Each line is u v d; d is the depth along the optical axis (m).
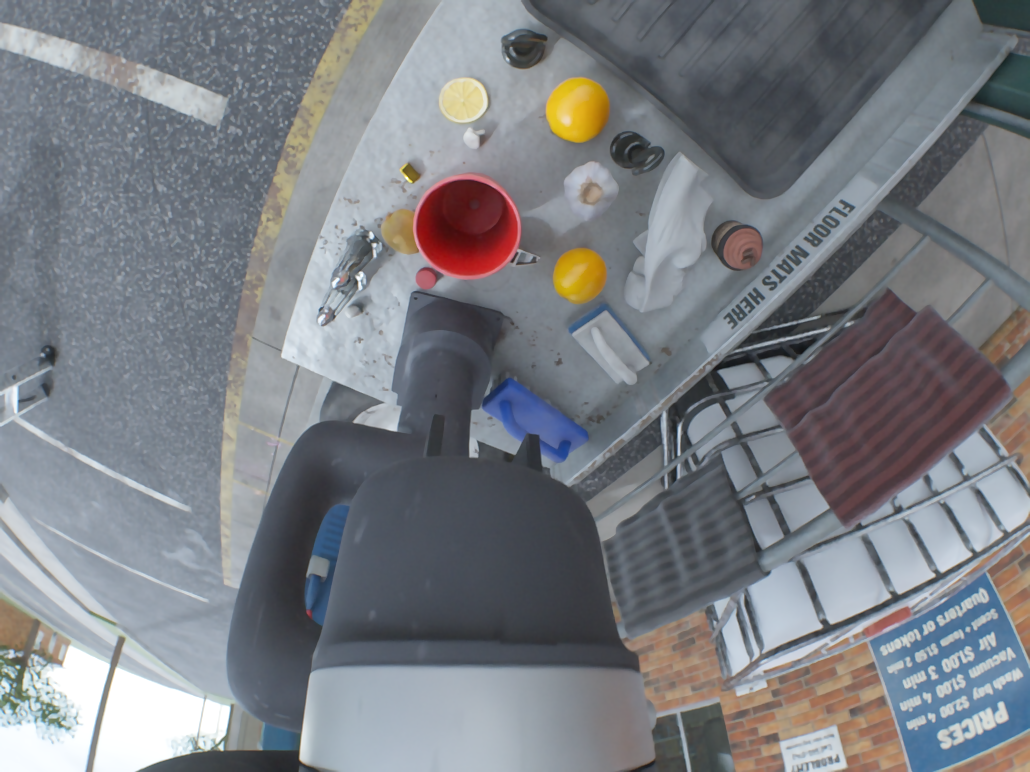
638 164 0.383
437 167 0.404
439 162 0.400
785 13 0.275
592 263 0.448
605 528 2.591
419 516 0.087
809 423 0.647
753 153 0.397
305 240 1.171
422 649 0.057
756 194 0.419
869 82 0.309
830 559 0.880
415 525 0.086
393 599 0.072
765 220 0.463
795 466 1.107
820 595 0.835
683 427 1.446
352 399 0.833
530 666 0.057
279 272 1.233
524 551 0.087
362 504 0.094
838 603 0.816
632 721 0.059
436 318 0.487
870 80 0.307
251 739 1.975
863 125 0.359
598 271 0.451
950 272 1.347
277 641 0.203
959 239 0.465
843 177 0.413
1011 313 1.514
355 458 0.332
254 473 1.985
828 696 1.768
